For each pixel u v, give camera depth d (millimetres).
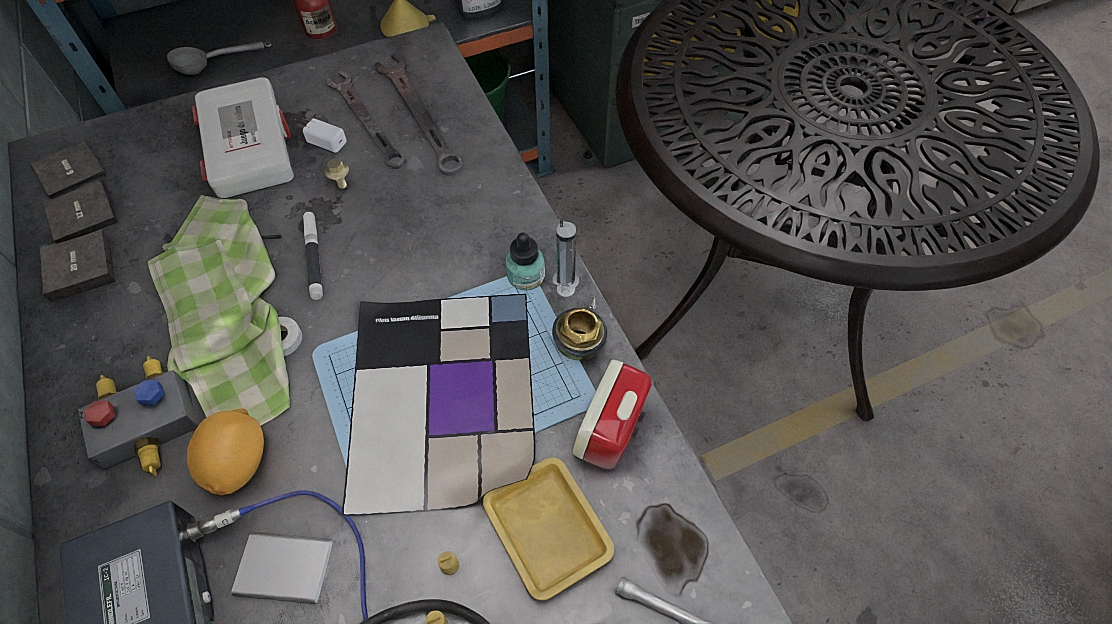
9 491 774
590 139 2245
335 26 1736
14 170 1068
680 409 1800
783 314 1949
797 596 1564
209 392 871
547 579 754
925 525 1646
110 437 804
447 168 1070
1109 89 2427
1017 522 1650
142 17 1771
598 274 2020
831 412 1795
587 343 873
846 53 1418
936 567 1597
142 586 695
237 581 749
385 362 892
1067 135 1305
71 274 943
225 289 941
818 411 1797
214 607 743
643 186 2195
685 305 1745
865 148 1281
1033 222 1191
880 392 1825
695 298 1736
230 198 1039
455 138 1103
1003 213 1206
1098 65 2492
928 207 1208
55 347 907
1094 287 1997
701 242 2080
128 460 828
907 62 1404
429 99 1150
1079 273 2022
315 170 1068
